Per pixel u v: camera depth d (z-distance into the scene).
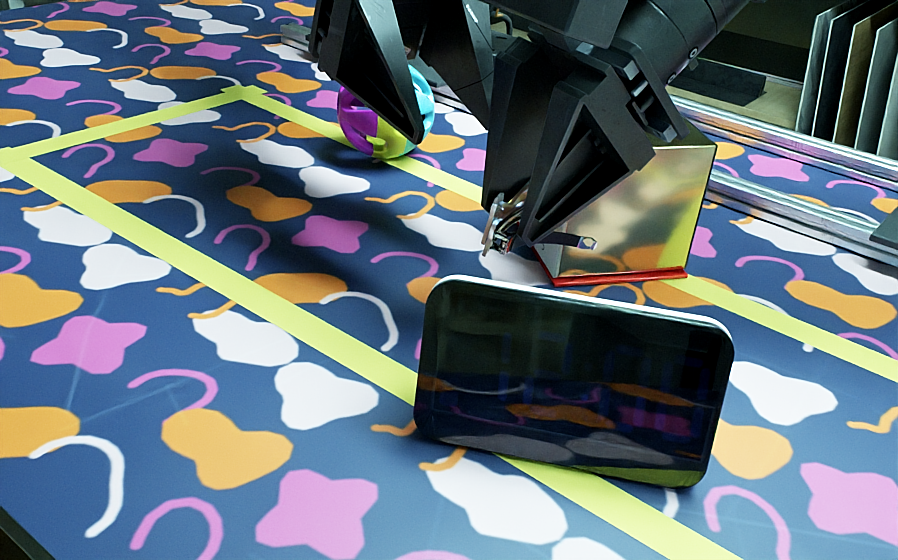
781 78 2.186
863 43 1.854
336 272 0.592
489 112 0.574
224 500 0.414
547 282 0.602
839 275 0.640
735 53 2.332
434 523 0.411
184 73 0.892
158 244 0.606
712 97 2.065
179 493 0.416
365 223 0.654
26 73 0.855
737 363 0.538
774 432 0.486
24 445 0.437
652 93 0.472
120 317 0.531
